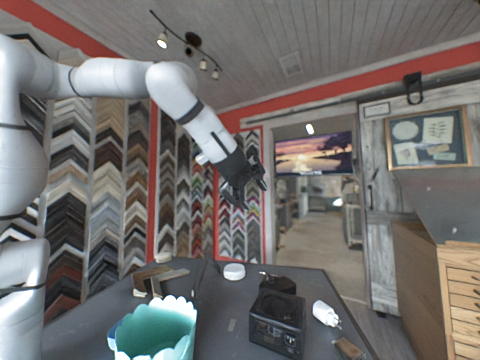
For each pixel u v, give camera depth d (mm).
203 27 1469
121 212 1610
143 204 1786
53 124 1228
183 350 375
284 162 2169
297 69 2001
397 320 1641
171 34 1535
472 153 1495
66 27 1336
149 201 1874
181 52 1737
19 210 350
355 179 3639
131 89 305
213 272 910
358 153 1966
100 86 308
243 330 537
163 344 488
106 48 1574
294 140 2123
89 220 1397
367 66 1943
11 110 308
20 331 351
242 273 852
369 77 1941
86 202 1385
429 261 1023
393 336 1466
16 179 328
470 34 1563
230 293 727
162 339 495
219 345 487
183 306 503
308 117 2229
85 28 1428
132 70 297
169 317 508
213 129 335
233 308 636
